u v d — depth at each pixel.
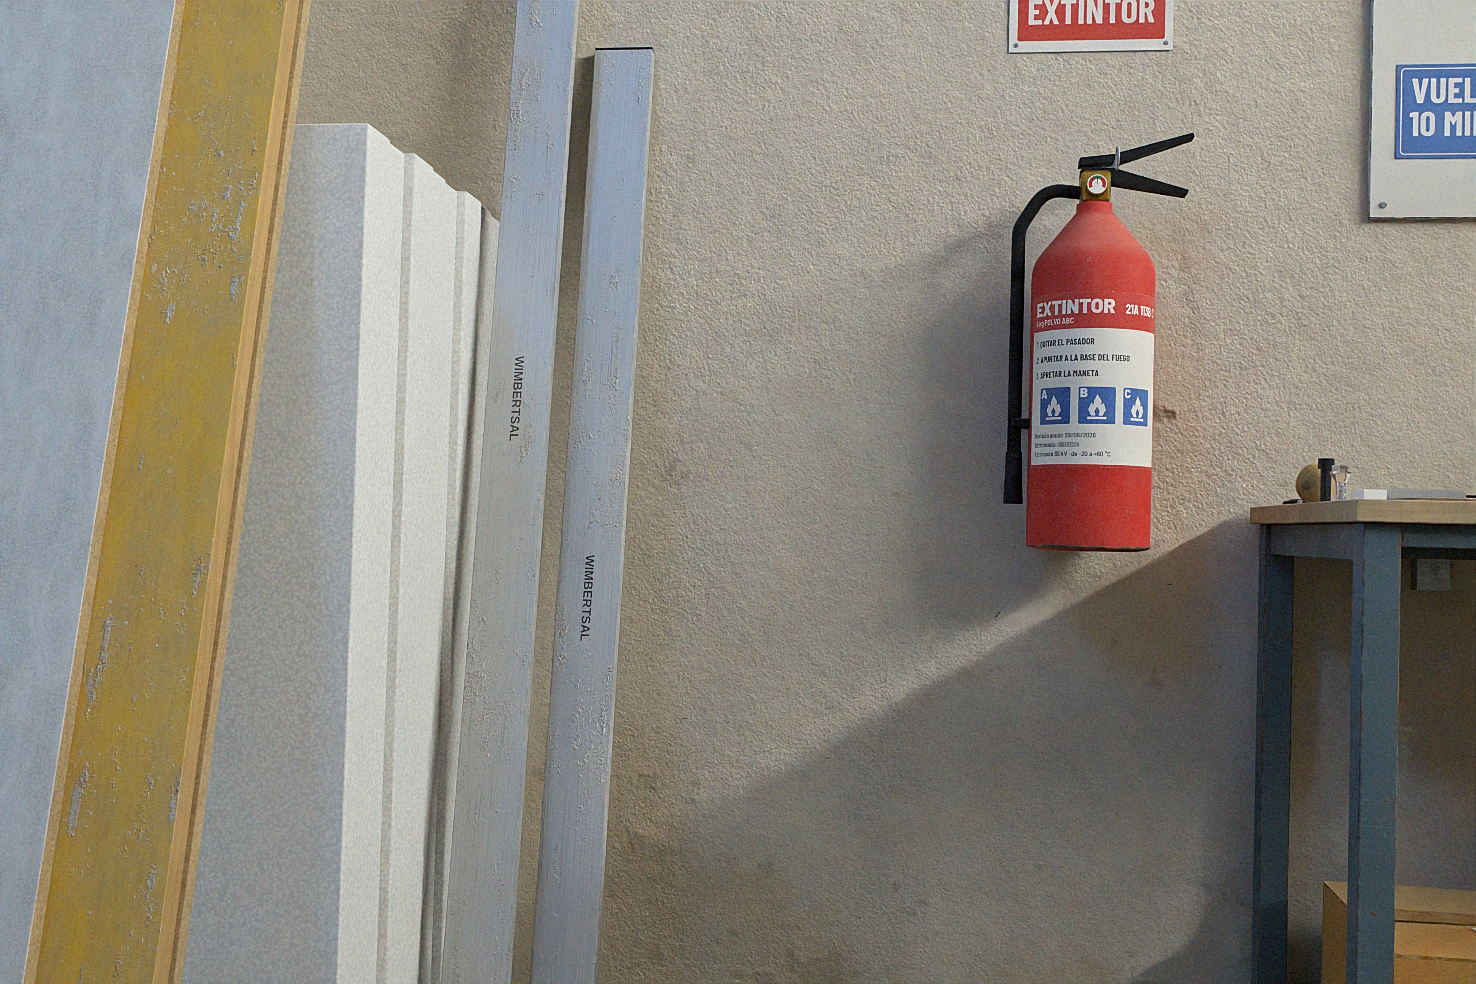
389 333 1.575
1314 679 1.815
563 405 1.949
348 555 1.477
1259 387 1.832
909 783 1.877
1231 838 1.823
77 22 1.465
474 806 1.702
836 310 1.904
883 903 1.878
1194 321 1.844
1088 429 1.696
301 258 1.495
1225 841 1.824
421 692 1.683
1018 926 1.855
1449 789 1.791
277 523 1.488
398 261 1.596
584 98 1.955
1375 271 1.817
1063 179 1.870
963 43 1.890
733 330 1.921
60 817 1.296
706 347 1.925
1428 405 1.805
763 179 1.921
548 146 1.838
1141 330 1.710
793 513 1.905
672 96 1.939
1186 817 1.831
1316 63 1.832
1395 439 1.809
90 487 1.345
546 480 1.950
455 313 1.783
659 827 1.918
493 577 1.748
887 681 1.884
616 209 1.890
